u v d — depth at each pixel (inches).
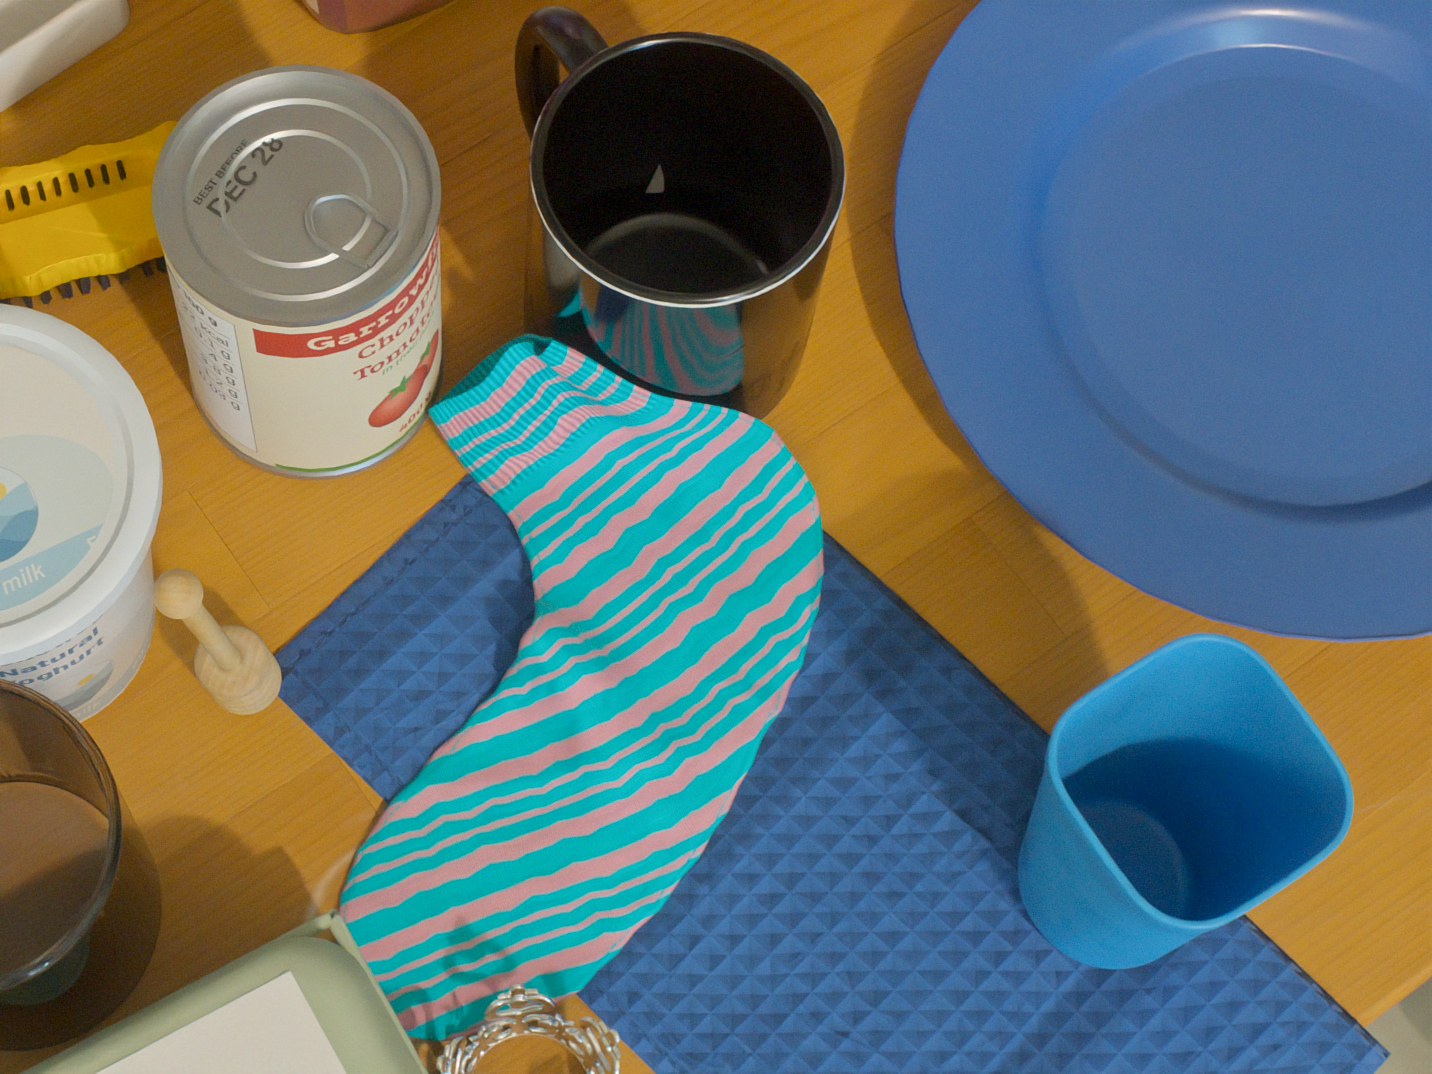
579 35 29.97
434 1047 29.39
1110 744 28.21
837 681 30.43
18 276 31.87
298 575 31.51
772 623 30.64
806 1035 29.00
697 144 31.24
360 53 33.97
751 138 30.61
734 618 30.69
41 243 32.00
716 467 31.13
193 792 30.67
